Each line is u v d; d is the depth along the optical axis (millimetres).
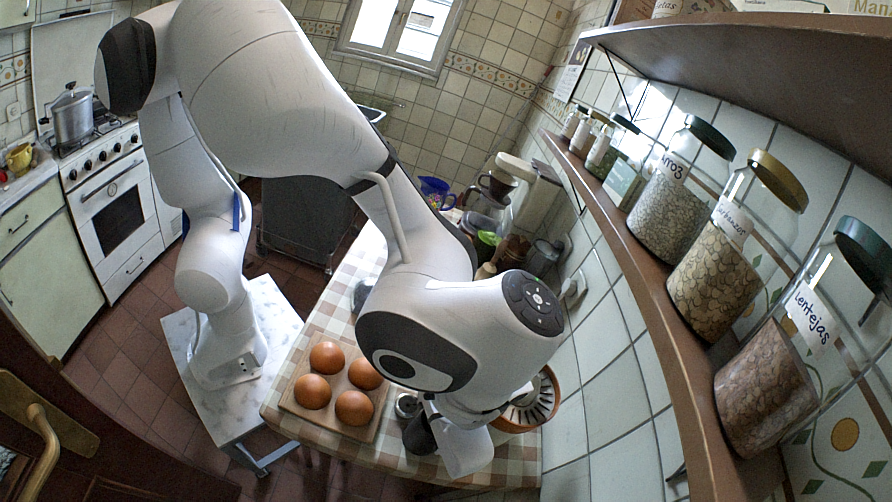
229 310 433
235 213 402
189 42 118
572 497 337
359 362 523
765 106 174
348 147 234
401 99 1946
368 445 433
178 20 111
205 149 289
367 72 1862
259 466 647
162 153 246
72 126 407
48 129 380
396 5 1599
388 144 290
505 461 469
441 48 1742
